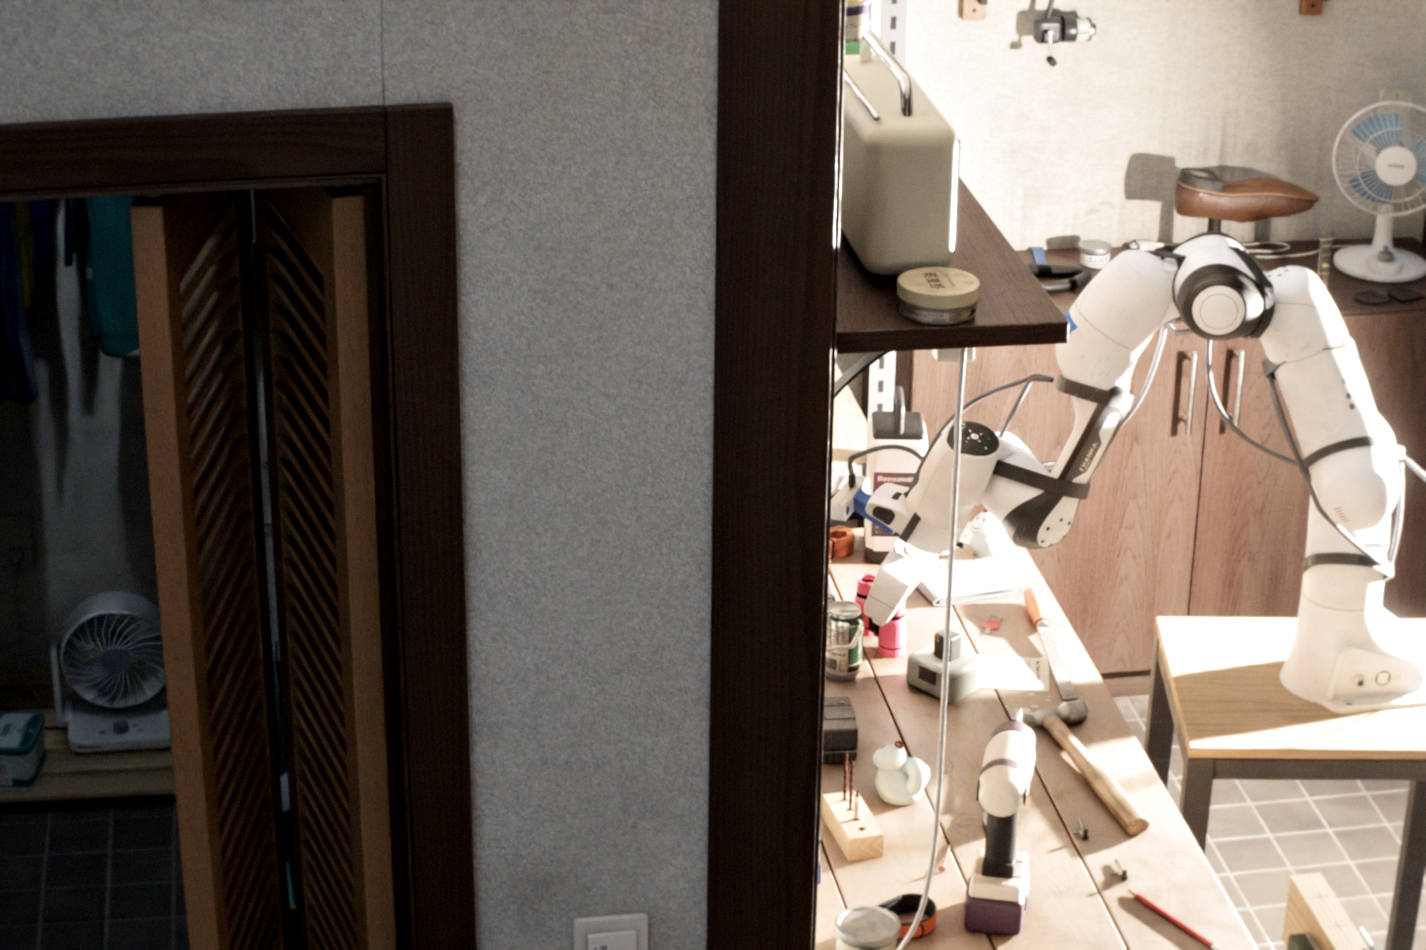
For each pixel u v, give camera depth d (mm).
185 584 2478
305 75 2277
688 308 2411
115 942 4807
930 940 3323
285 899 2966
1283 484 5450
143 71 2255
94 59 2244
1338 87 5581
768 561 2516
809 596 2537
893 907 3358
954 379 5252
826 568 2534
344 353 2412
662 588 2517
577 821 2604
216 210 2542
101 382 5447
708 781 2607
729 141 2350
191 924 2627
